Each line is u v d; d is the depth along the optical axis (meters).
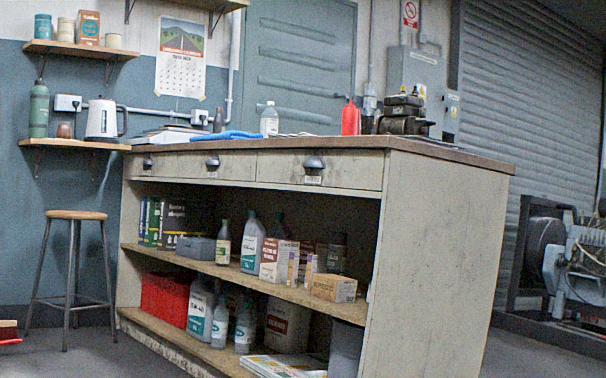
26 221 3.027
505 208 1.607
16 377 2.399
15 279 3.084
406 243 1.495
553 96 4.068
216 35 3.083
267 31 3.170
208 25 3.053
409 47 3.326
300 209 2.574
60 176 3.023
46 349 2.808
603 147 4.384
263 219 2.843
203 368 2.436
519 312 3.965
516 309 3.982
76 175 3.047
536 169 4.135
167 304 2.914
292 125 3.365
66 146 2.842
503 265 4.204
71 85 2.921
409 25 3.460
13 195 2.974
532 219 3.691
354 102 3.462
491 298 1.674
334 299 1.774
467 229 1.566
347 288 1.779
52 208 3.052
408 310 1.555
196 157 2.354
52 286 3.155
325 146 1.612
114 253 3.216
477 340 1.696
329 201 2.389
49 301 3.170
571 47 4.048
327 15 3.261
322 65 3.327
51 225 3.072
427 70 3.412
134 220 3.131
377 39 3.409
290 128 3.365
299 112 3.354
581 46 4.090
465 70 3.665
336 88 3.400
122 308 3.193
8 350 2.762
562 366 2.891
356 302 1.802
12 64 2.808
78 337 3.046
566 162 4.274
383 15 3.382
